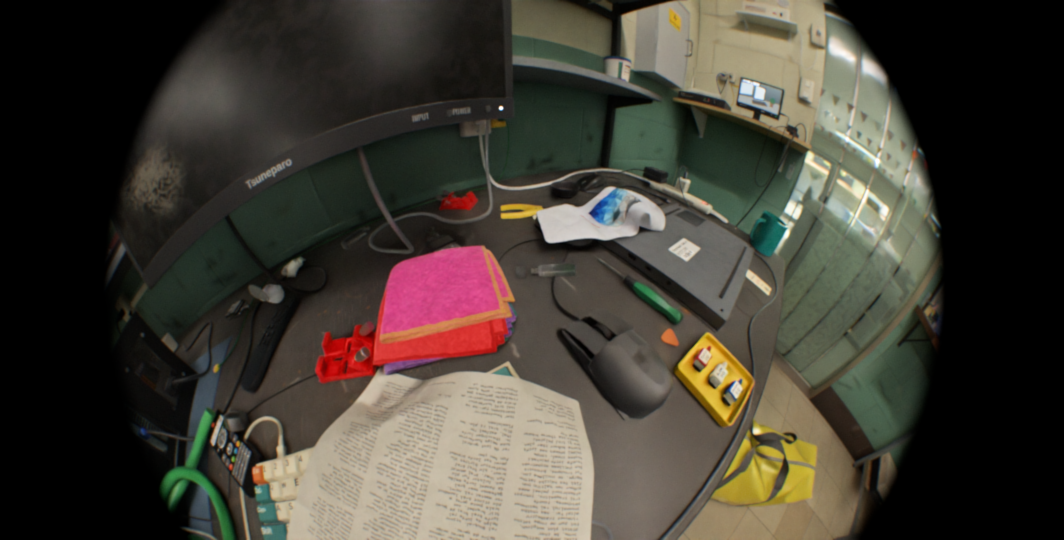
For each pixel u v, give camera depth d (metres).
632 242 0.305
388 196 0.457
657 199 0.523
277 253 0.340
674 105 0.752
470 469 0.109
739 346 0.191
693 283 0.239
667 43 0.411
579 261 0.311
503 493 0.098
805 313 0.718
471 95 0.161
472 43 0.125
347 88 0.100
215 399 0.097
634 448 0.136
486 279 0.235
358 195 0.411
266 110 0.064
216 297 0.235
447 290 0.224
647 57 0.462
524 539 0.075
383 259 0.326
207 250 0.182
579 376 0.188
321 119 0.103
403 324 0.190
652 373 0.147
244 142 0.064
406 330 0.187
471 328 0.203
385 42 0.090
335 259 0.336
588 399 0.172
